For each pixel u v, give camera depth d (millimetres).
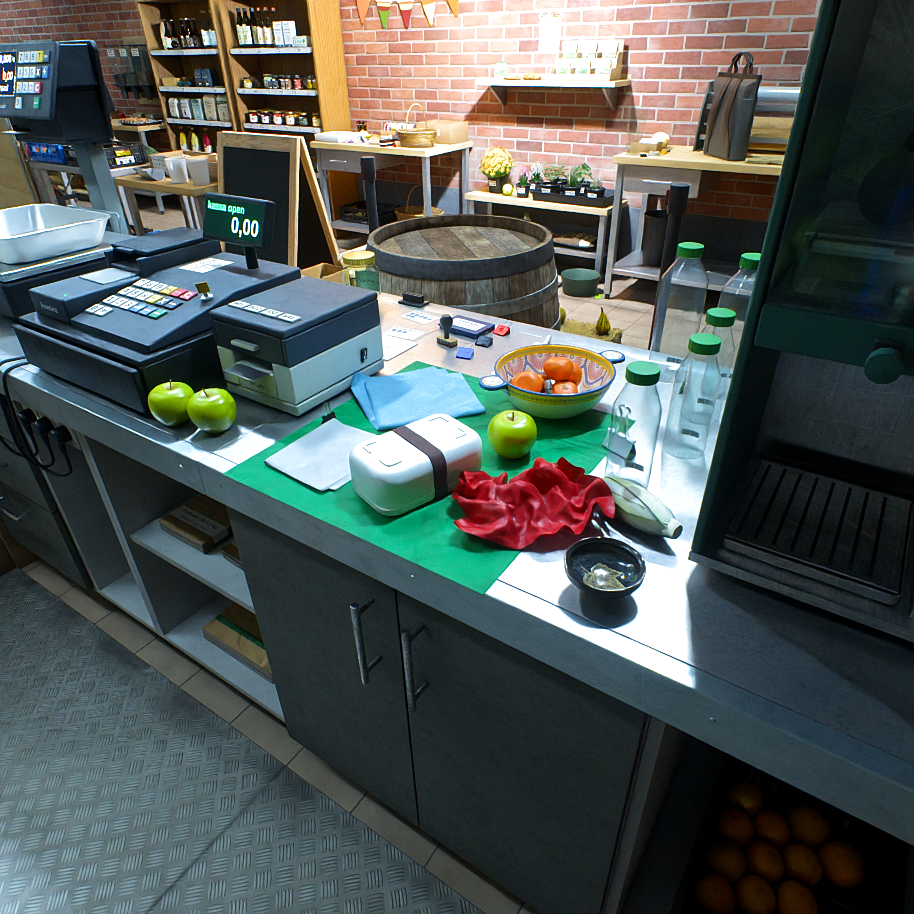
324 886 1268
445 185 5077
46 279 1499
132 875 1291
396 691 1043
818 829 1161
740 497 827
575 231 4652
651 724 761
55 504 1651
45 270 1487
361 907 1236
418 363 1310
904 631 662
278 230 3423
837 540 748
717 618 720
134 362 1081
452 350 1365
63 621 1871
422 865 1298
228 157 3490
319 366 1120
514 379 1089
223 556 1407
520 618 743
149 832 1361
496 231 2089
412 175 5207
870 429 831
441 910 1230
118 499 1442
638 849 1016
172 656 1756
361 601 970
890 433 820
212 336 1176
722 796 1276
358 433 1072
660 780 966
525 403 1059
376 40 4829
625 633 704
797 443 893
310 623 1103
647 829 1059
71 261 1528
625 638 699
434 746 1059
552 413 1058
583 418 1107
